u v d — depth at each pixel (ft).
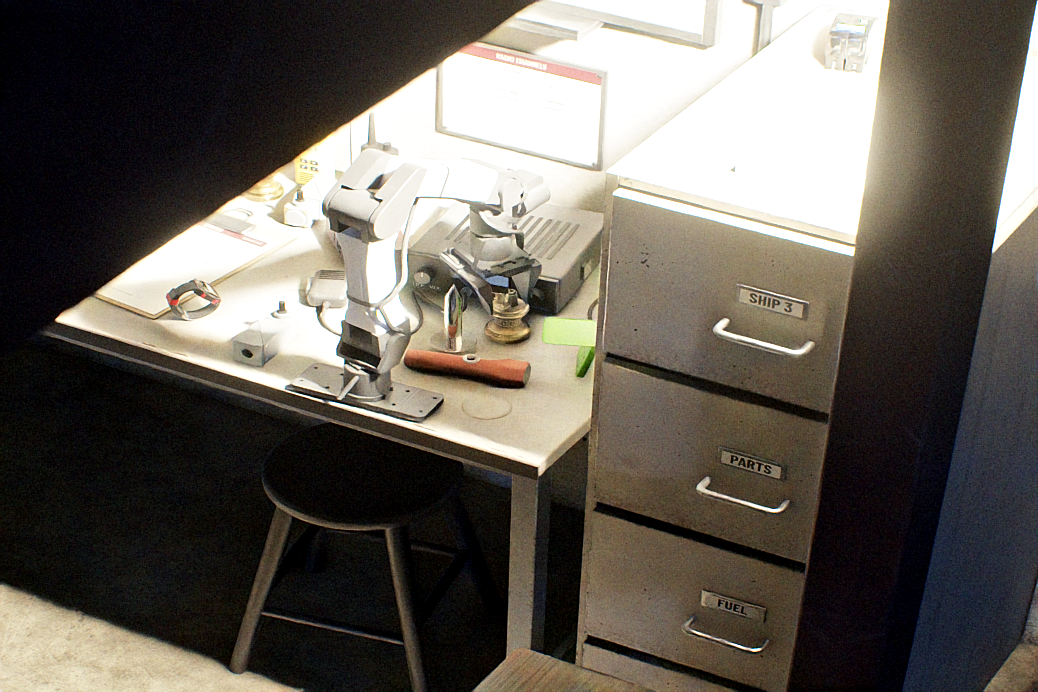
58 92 3.298
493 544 14.613
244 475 15.127
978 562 12.079
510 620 12.485
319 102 3.898
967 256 7.796
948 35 7.235
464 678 13.609
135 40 3.402
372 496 12.784
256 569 14.368
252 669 13.630
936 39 7.262
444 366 12.127
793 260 10.221
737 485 11.172
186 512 14.805
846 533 8.688
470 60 13.074
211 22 3.546
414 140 13.640
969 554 11.828
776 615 11.587
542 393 12.061
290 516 12.924
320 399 11.989
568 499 14.883
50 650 13.714
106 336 12.409
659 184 10.381
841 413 8.351
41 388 15.854
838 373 8.249
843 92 11.003
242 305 12.664
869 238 7.839
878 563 8.709
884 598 8.803
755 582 11.512
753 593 11.564
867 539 8.660
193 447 15.356
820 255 10.140
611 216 10.520
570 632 13.956
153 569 14.344
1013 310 10.648
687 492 11.343
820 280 10.222
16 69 3.198
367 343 11.721
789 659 11.737
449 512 13.403
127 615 13.989
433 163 11.425
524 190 11.982
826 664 9.153
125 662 13.648
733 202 10.266
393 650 13.794
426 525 14.752
